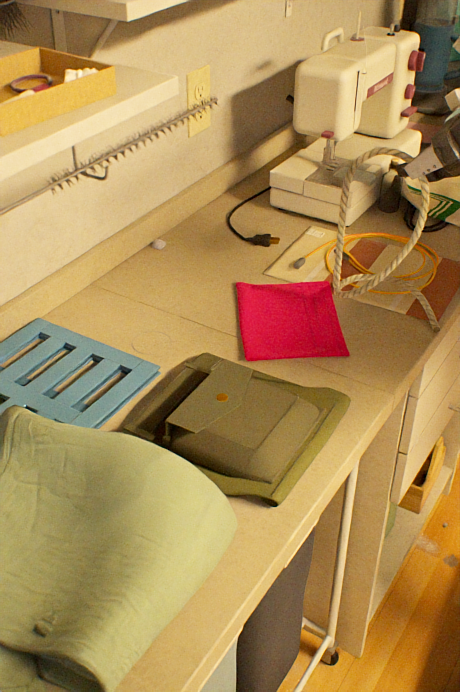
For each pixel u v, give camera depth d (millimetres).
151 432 989
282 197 1491
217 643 771
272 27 1580
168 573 755
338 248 1180
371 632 1827
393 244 1418
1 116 696
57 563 803
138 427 998
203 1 1354
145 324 1211
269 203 1551
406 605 1886
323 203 1451
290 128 1749
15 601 780
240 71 1529
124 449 846
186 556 774
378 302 1259
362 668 1754
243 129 1609
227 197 1572
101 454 855
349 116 1384
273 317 1220
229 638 797
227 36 1452
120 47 1209
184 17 1323
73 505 846
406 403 1346
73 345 1142
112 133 1258
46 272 1227
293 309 1238
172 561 763
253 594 819
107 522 805
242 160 1609
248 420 958
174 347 1163
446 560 1994
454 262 1363
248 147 1651
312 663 1646
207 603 806
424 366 1282
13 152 679
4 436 902
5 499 874
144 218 1388
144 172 1365
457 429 2039
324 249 1395
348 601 1690
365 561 1595
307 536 1392
